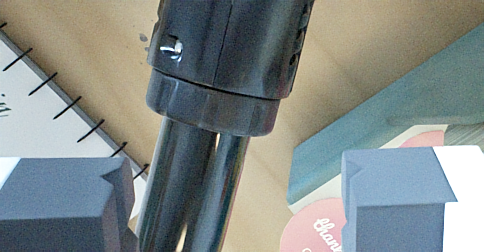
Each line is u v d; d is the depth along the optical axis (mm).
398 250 84
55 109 371
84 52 373
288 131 389
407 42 379
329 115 388
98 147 378
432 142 339
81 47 372
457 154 94
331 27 375
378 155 93
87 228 79
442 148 95
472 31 370
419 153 94
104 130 383
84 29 369
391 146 339
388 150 95
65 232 79
